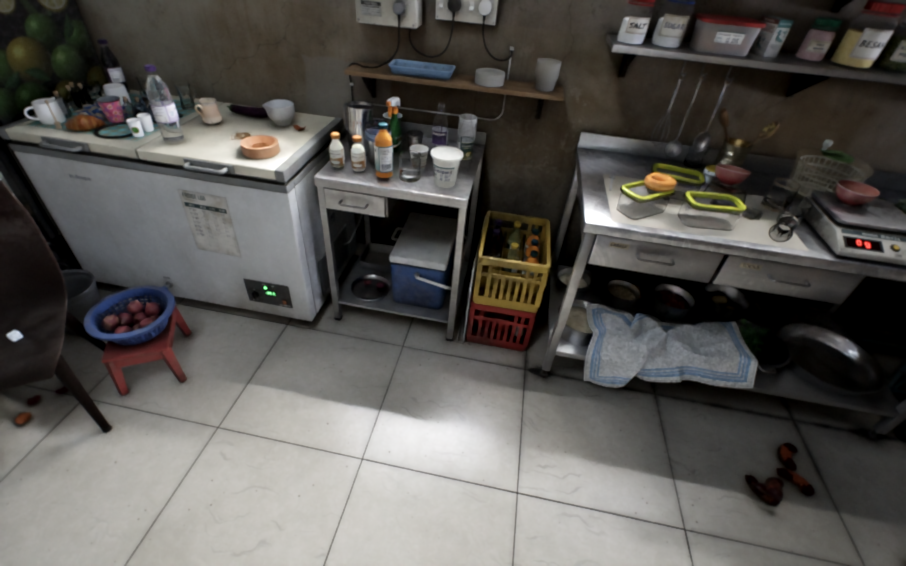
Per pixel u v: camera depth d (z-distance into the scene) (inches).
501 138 81.42
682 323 83.31
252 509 59.70
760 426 75.45
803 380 74.22
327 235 75.38
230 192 67.87
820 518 63.83
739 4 62.93
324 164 76.88
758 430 74.79
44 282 63.21
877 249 55.18
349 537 57.80
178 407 70.95
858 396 72.30
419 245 81.65
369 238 99.17
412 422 71.62
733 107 71.15
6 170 71.50
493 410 74.41
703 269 60.23
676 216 61.61
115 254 81.90
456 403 75.01
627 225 58.91
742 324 78.24
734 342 74.05
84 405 62.98
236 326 85.37
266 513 59.42
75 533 56.07
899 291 85.40
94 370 75.38
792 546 60.58
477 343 86.07
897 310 87.98
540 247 87.03
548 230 80.56
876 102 67.11
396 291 83.89
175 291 85.34
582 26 68.15
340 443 67.96
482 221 93.23
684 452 70.65
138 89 89.16
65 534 55.91
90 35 83.98
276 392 74.35
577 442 70.77
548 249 75.76
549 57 71.66
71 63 78.35
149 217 74.39
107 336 65.07
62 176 72.33
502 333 87.85
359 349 82.90
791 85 67.58
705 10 64.08
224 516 58.78
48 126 69.95
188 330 82.26
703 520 62.52
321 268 83.13
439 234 84.96
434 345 84.93
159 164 67.82
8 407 68.98
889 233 56.40
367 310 91.23
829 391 72.19
